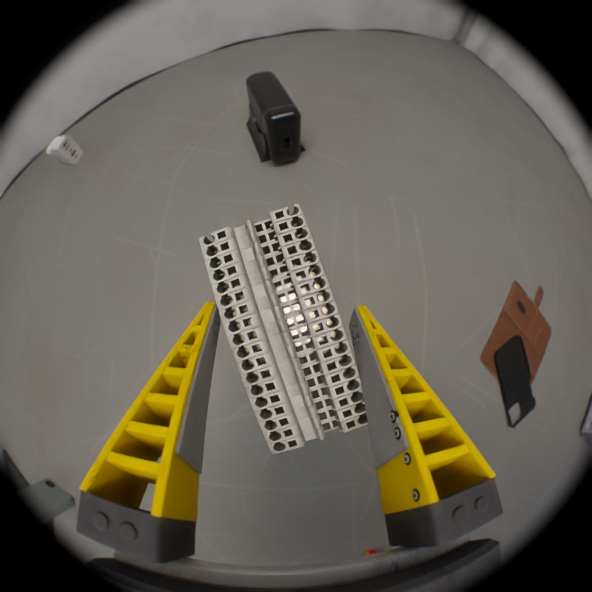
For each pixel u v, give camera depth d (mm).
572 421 197
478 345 224
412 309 231
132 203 254
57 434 202
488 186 260
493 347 221
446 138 273
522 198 259
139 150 270
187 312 231
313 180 256
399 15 301
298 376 94
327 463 206
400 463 57
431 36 358
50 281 238
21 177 283
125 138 277
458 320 229
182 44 275
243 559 181
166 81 303
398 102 284
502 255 242
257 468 205
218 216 249
